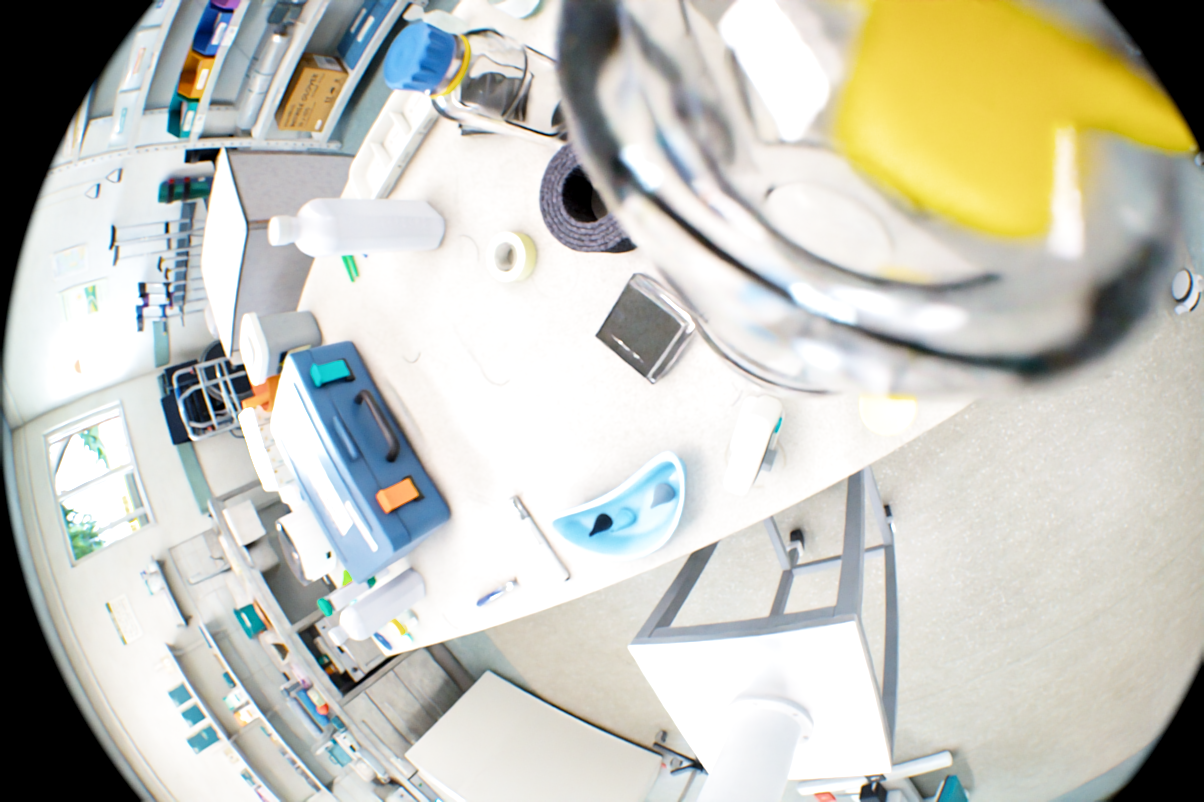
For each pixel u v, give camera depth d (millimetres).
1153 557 664
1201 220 364
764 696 472
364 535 590
